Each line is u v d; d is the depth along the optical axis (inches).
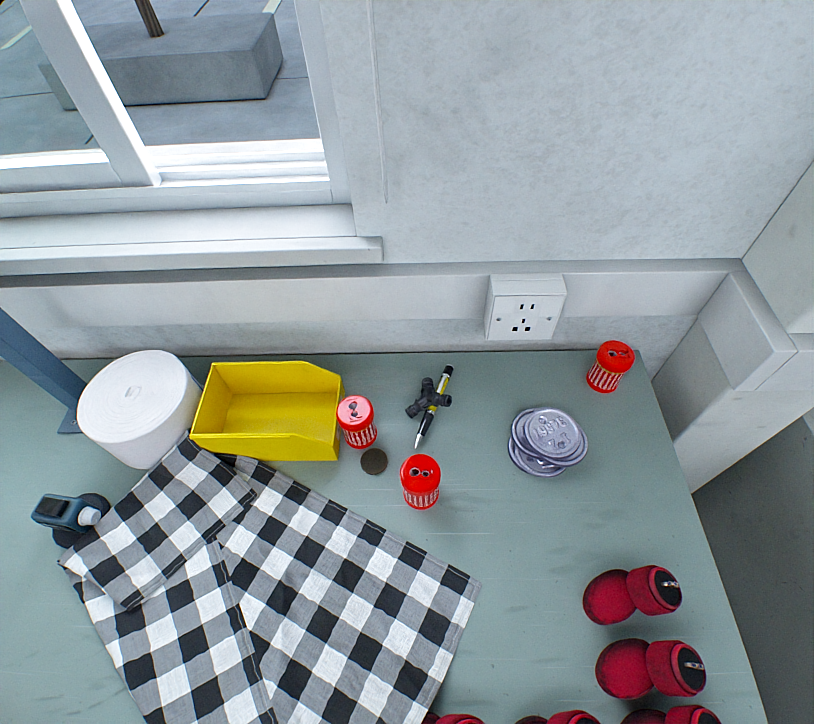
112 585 18.84
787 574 27.91
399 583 19.17
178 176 22.05
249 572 19.59
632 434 22.92
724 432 26.22
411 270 21.35
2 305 22.68
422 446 22.91
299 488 21.75
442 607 18.60
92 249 20.49
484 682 17.10
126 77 114.77
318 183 20.96
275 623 18.43
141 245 20.52
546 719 15.74
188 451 21.24
